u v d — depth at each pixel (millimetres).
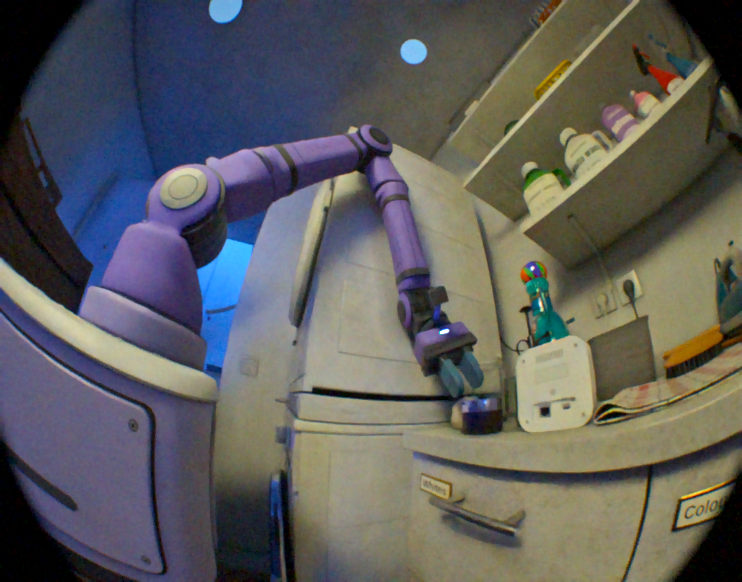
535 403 208
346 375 415
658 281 294
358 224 562
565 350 191
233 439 779
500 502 170
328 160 416
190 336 194
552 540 94
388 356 463
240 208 320
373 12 773
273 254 1195
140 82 711
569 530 86
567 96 370
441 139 1599
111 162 867
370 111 1434
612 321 434
